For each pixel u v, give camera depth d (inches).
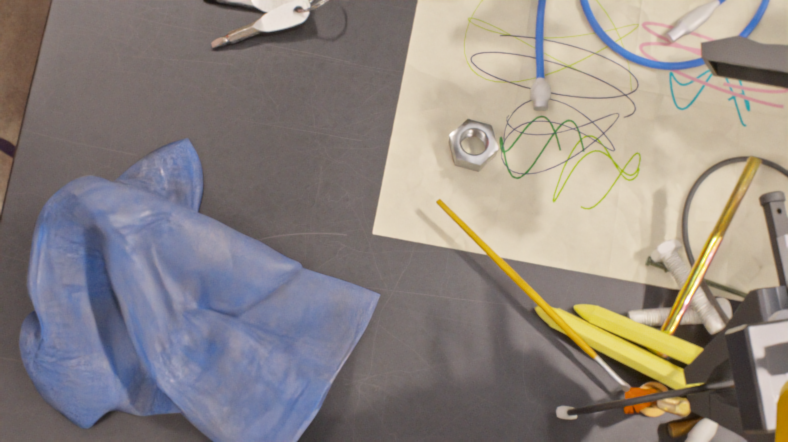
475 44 26.33
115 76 26.20
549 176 25.35
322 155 25.56
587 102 25.87
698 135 25.61
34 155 25.64
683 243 24.64
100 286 23.68
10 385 24.07
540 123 25.73
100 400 23.11
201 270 23.24
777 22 26.45
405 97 25.95
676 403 21.70
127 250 22.05
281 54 26.32
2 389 24.05
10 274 24.81
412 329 24.37
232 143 25.67
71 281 23.16
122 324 23.96
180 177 25.21
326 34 26.46
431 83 26.05
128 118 25.89
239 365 22.67
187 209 23.59
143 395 23.68
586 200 25.17
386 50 26.32
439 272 24.73
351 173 25.43
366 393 23.97
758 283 24.56
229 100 25.99
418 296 24.58
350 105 25.92
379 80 26.09
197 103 25.97
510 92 25.96
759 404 13.51
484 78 26.07
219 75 26.18
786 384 8.90
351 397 23.94
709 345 19.45
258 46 26.38
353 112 25.87
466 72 26.12
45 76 26.23
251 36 26.28
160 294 22.40
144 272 22.16
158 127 25.81
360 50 26.32
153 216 22.78
